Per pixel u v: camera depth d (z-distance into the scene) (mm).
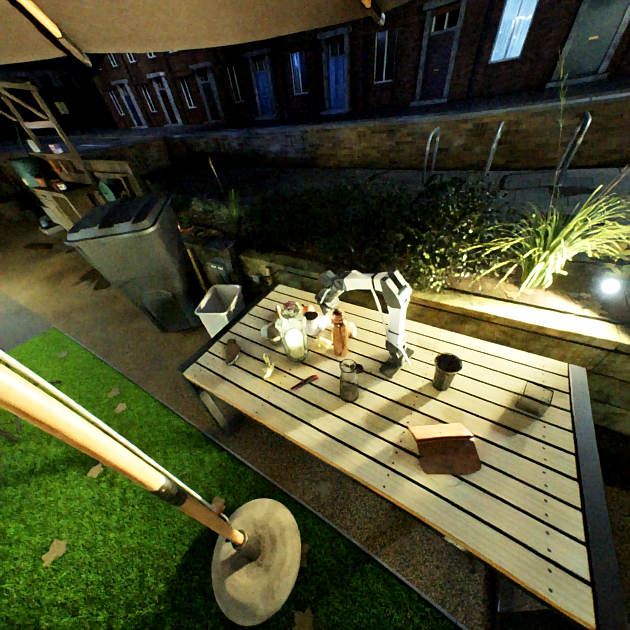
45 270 4283
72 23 773
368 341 1372
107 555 1466
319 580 1286
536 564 729
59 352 2770
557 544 752
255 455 1744
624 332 1340
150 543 1481
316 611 1224
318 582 1286
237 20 840
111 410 2153
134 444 1915
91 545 1516
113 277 2178
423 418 1041
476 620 1156
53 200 4801
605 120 4367
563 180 4425
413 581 1248
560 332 1400
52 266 4370
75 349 2768
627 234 3078
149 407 2128
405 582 1246
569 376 1105
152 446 1880
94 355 2672
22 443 2040
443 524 801
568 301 1553
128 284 2266
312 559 1339
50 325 3133
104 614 1316
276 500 1549
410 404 1090
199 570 1372
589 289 1597
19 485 1809
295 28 929
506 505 819
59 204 4830
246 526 1390
